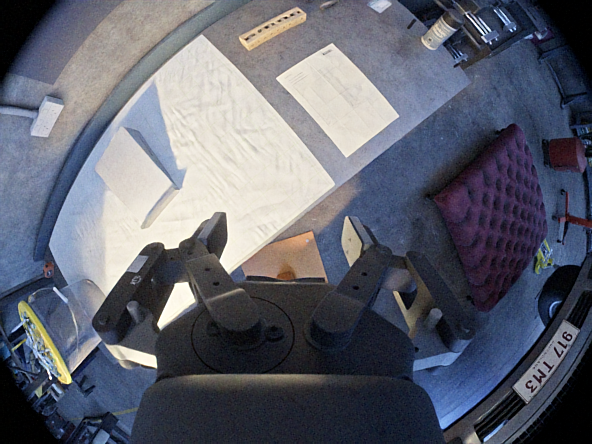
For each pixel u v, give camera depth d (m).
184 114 0.567
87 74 0.337
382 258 0.101
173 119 0.569
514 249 1.214
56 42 0.147
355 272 0.083
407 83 0.555
